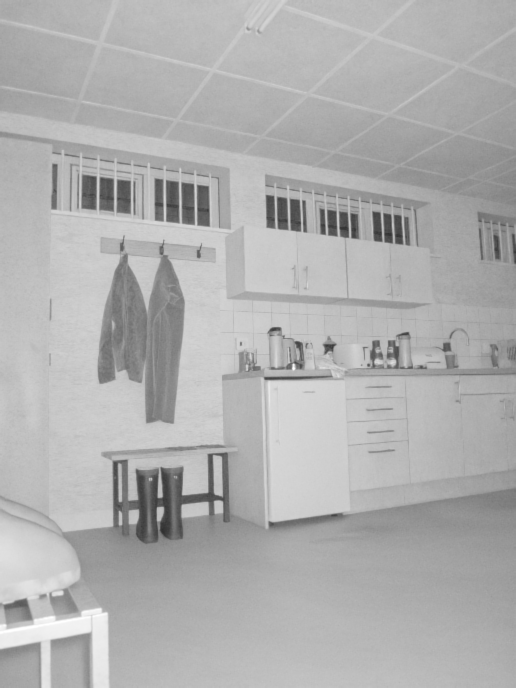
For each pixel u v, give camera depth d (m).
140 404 3.543
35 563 0.709
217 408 3.773
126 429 3.488
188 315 3.749
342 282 3.969
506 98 3.345
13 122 3.368
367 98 3.325
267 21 2.474
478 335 4.950
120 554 2.744
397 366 3.835
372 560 2.530
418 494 3.808
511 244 5.596
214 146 3.922
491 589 2.093
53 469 3.272
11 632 0.624
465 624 1.785
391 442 3.667
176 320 3.645
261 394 3.283
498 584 2.144
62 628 0.649
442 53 2.882
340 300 4.070
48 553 0.723
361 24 2.639
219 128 3.649
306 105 3.392
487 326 5.014
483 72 3.058
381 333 4.463
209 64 2.937
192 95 3.236
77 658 1.623
